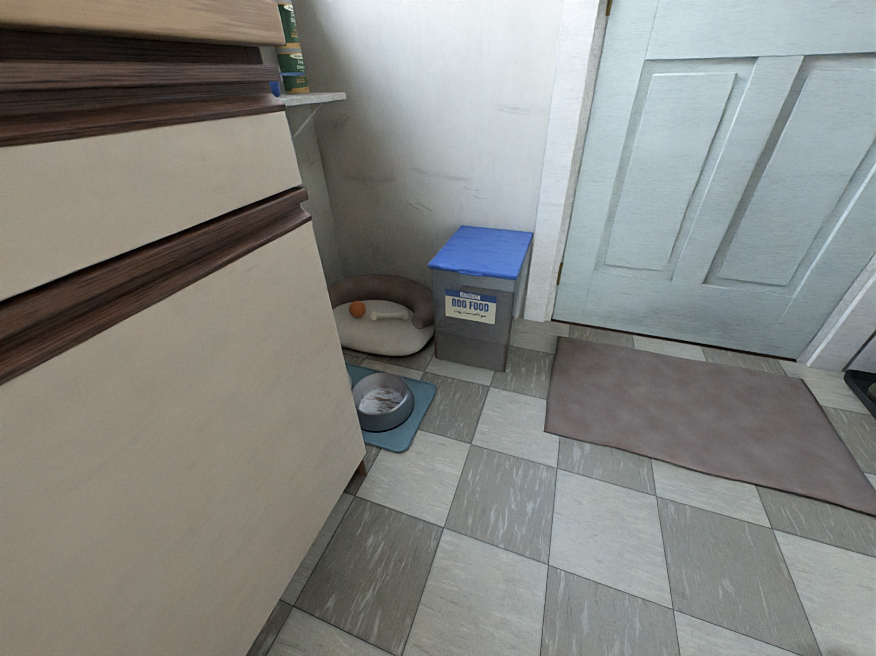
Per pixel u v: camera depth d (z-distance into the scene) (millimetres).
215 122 355
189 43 339
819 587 689
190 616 429
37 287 263
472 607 675
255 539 516
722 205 1040
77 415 288
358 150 1318
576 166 1110
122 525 336
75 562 305
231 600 491
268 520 536
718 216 1058
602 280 1280
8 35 234
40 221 249
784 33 821
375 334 1296
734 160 975
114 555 334
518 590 695
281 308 487
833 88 847
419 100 1155
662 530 780
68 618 307
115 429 317
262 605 558
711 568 719
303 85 1114
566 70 974
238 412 446
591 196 1142
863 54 807
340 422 691
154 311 331
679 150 1009
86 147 265
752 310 1168
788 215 1008
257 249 431
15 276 242
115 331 304
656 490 854
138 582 361
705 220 1074
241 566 498
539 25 955
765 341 1208
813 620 648
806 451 923
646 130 1009
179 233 350
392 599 688
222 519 451
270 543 550
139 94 302
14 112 237
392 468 918
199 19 306
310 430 600
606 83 976
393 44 1093
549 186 1150
